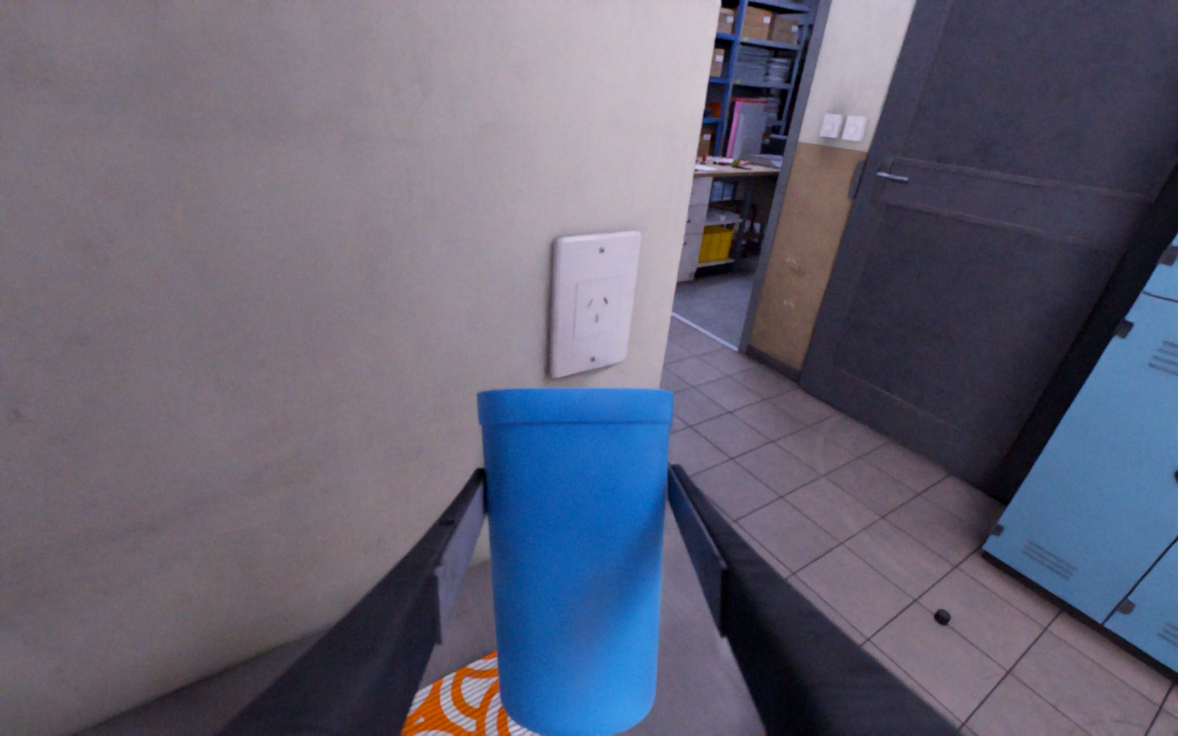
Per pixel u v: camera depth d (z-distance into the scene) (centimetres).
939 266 197.6
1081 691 134.4
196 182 25.1
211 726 34.8
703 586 12.5
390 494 39.4
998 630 148.5
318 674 7.8
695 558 13.4
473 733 35.3
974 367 194.8
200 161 24.8
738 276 418.7
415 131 29.3
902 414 221.7
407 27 26.9
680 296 369.3
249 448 32.1
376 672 8.0
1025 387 182.7
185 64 23.1
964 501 196.5
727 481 197.3
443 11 27.4
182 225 25.5
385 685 8.1
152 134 23.5
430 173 30.7
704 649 42.0
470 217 33.2
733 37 506.6
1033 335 177.7
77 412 26.6
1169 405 123.9
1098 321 163.1
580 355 42.4
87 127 22.3
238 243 27.1
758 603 9.5
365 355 33.5
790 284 259.7
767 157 412.1
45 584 29.3
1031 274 174.6
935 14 182.0
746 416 237.9
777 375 274.9
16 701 31.3
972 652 141.9
